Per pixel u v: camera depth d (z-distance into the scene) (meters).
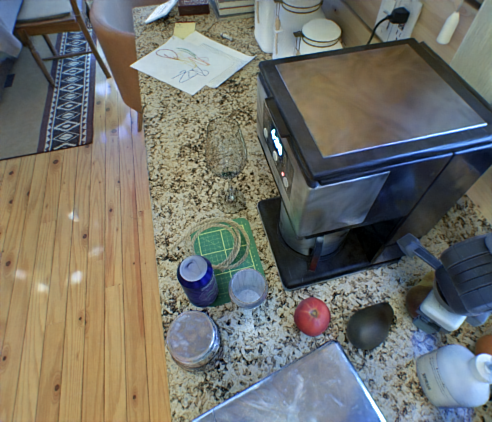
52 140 2.148
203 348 0.447
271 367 0.541
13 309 1.508
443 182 0.395
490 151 0.362
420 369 0.518
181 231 0.694
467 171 0.387
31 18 2.102
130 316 1.485
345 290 0.616
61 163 2.038
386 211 0.421
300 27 0.885
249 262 0.648
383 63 0.415
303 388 0.314
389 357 0.548
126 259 1.651
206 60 1.070
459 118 0.354
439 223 0.688
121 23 1.901
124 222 1.780
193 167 0.800
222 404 0.309
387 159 0.324
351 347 0.558
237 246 0.662
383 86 0.387
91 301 1.527
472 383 0.420
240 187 0.762
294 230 0.425
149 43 1.137
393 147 0.332
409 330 0.573
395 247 0.551
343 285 0.622
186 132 0.873
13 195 1.895
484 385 0.418
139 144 2.131
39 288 1.566
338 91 0.382
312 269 0.522
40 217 1.804
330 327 0.577
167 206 0.732
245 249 0.665
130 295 1.542
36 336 1.438
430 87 0.386
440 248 0.666
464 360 0.435
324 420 0.299
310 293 0.613
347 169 0.318
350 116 0.357
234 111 0.921
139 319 1.477
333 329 0.575
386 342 0.562
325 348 0.336
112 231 1.748
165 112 0.921
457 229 0.641
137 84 1.773
